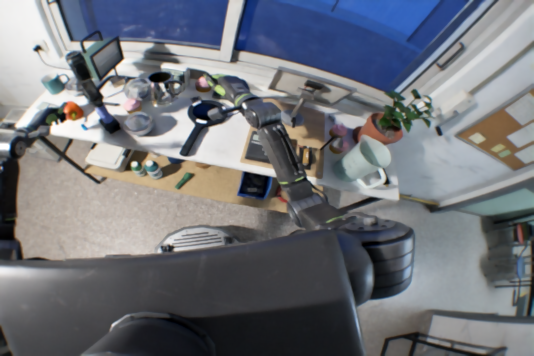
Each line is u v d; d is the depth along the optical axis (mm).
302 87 638
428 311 1325
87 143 1451
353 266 168
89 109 652
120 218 1288
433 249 1645
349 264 169
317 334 118
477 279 1594
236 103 515
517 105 512
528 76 374
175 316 108
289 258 140
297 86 639
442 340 1007
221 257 133
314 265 141
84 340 84
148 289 113
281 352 108
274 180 1344
